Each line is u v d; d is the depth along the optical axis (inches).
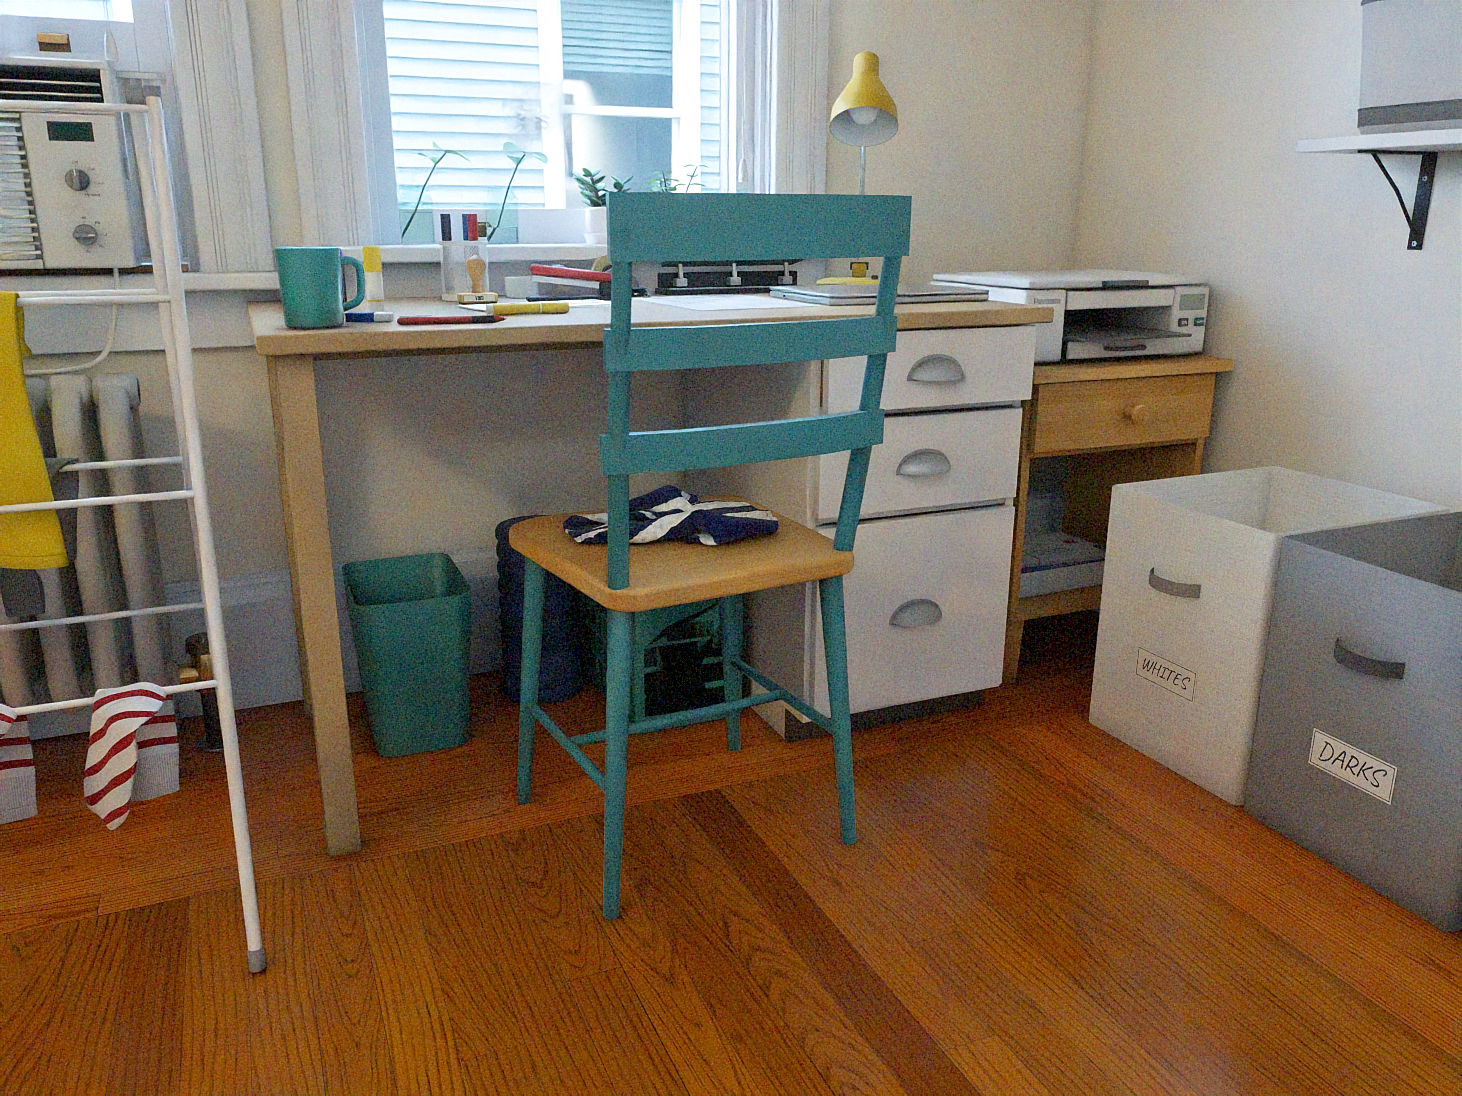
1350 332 76.79
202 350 75.59
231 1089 46.62
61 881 61.06
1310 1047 49.13
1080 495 99.94
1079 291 80.35
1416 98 65.03
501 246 78.91
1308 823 64.08
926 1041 49.43
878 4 87.98
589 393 86.90
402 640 72.56
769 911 58.60
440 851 64.02
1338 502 77.31
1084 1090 46.69
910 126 91.73
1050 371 78.06
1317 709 62.71
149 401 75.13
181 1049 48.90
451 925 57.38
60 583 67.31
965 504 75.46
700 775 72.75
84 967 54.12
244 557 80.05
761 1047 49.05
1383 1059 48.45
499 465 85.58
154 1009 51.28
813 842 65.04
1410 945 56.01
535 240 84.10
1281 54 79.42
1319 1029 50.22
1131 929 57.21
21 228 67.24
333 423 80.08
